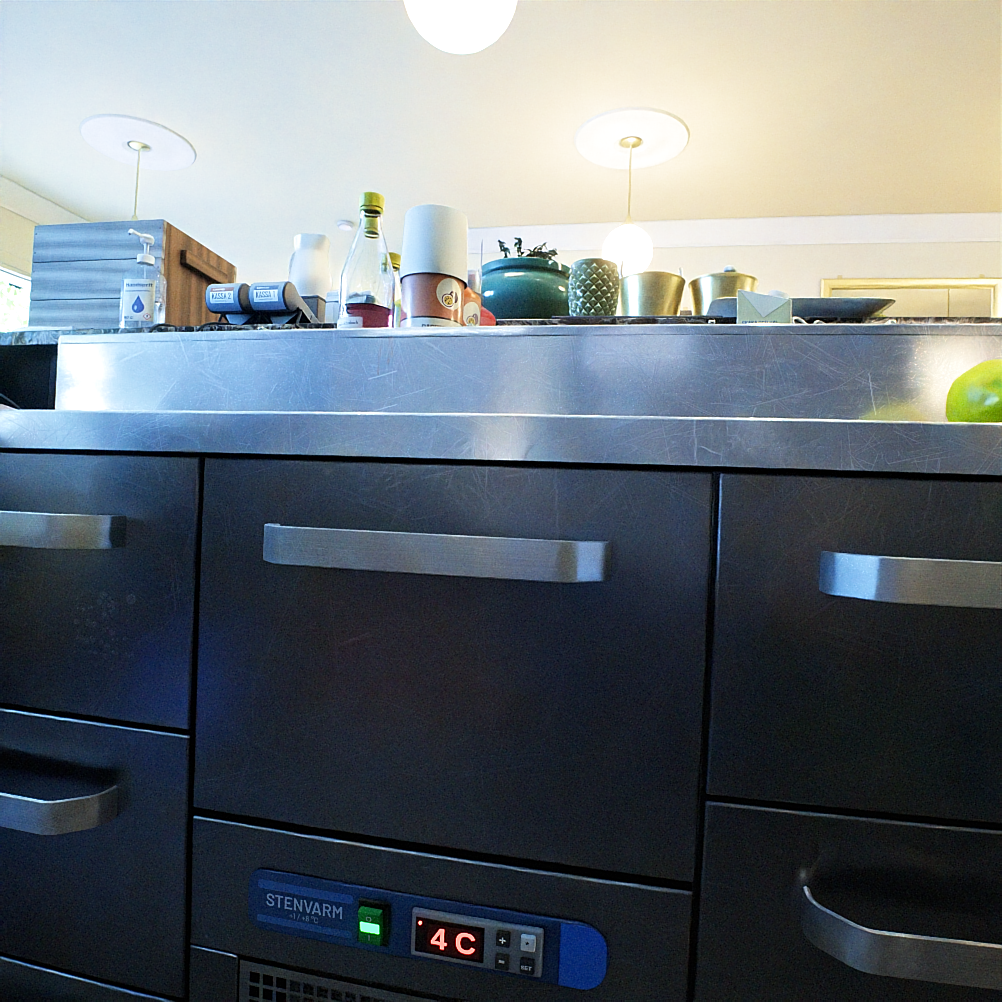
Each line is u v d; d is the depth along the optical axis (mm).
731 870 482
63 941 597
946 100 3008
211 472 570
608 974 499
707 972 484
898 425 456
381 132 3541
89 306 1461
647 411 746
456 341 791
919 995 455
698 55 2818
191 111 3383
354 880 540
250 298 1271
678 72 2939
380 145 3674
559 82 3054
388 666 536
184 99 3278
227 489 567
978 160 3497
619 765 499
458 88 3131
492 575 471
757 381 723
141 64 3003
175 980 573
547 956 505
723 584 486
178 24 2733
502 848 516
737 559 484
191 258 1515
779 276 4441
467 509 525
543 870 511
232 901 562
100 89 3200
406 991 573
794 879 473
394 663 535
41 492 606
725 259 4512
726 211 4300
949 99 2999
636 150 3576
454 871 523
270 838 556
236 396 848
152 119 3464
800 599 475
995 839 447
